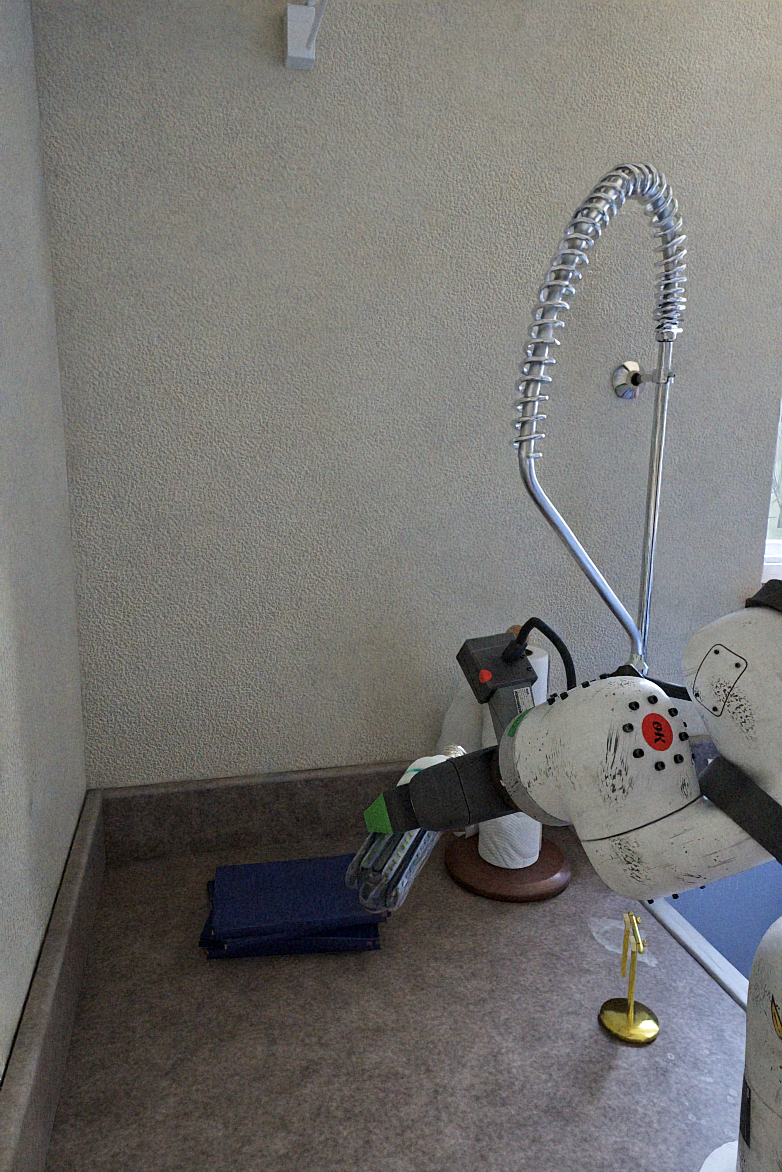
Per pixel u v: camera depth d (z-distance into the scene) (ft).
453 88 3.295
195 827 3.540
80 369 3.144
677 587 4.007
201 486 3.340
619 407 3.744
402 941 2.968
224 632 3.480
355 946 2.853
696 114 3.570
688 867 1.370
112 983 2.735
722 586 4.071
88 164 3.023
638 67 3.468
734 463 3.953
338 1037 2.500
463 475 3.617
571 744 1.436
